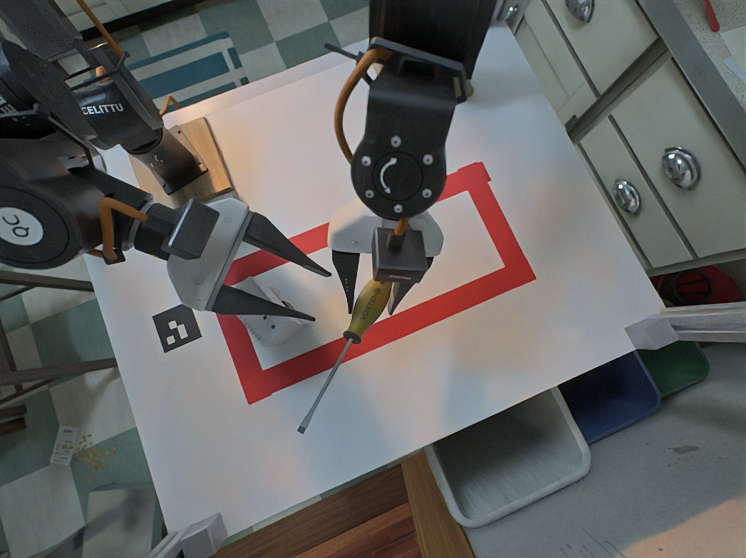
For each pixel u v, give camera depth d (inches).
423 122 6.44
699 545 21.67
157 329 19.52
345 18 63.31
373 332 19.50
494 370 19.18
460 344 19.40
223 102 21.87
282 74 22.18
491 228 20.44
